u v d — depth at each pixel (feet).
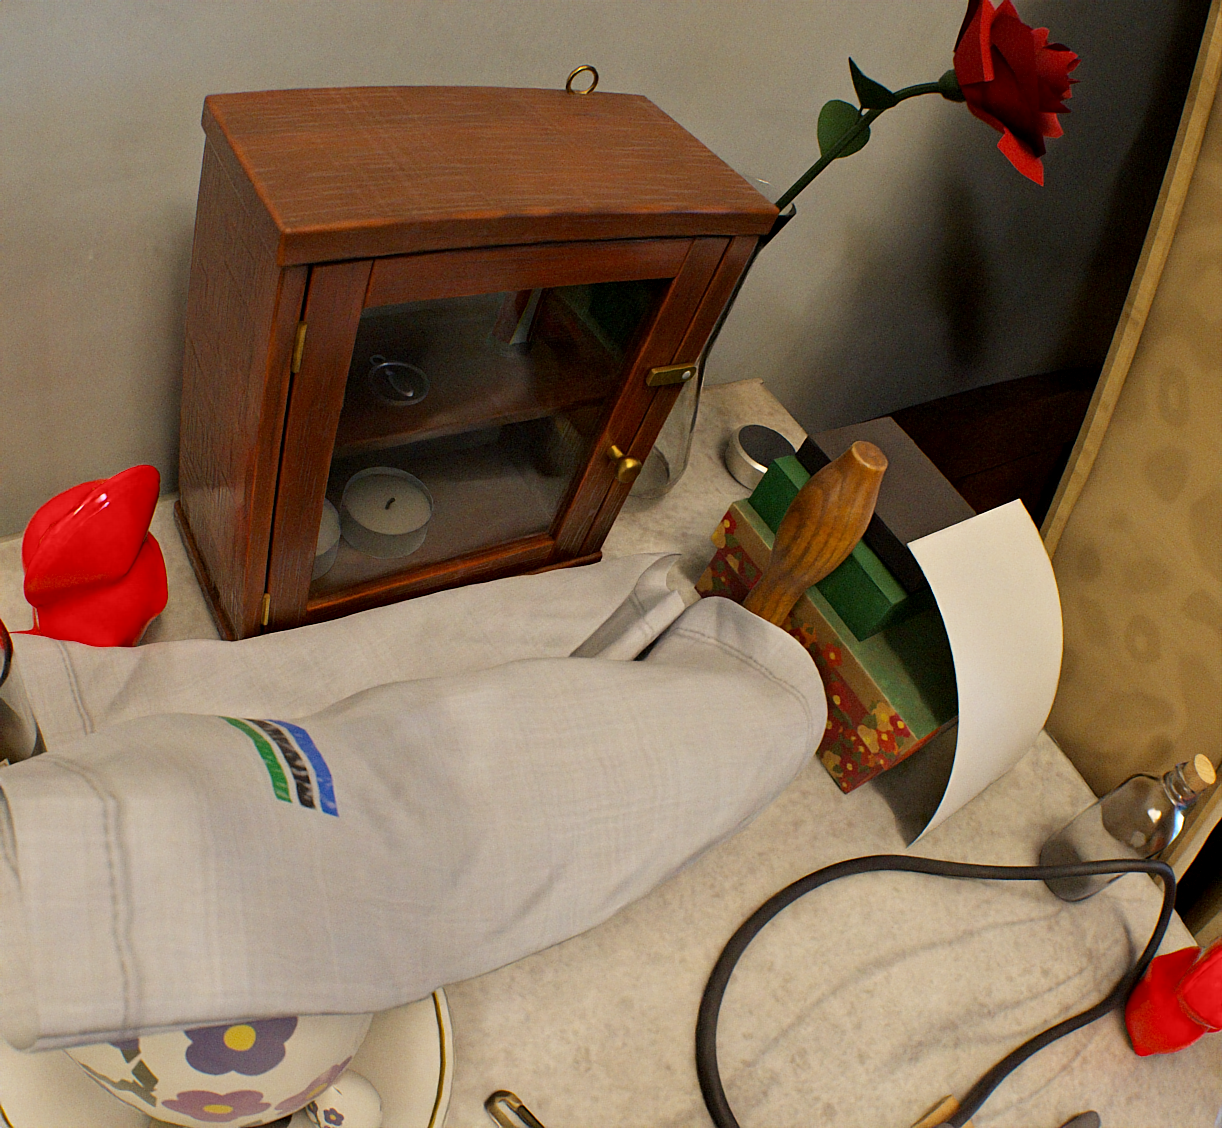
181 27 0.819
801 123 1.478
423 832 0.703
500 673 0.923
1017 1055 1.100
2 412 1.059
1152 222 1.199
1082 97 1.836
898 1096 1.041
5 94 0.748
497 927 0.758
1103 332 3.186
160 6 0.783
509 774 0.842
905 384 2.542
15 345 1.000
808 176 1.157
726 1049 1.030
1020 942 1.253
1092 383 3.173
